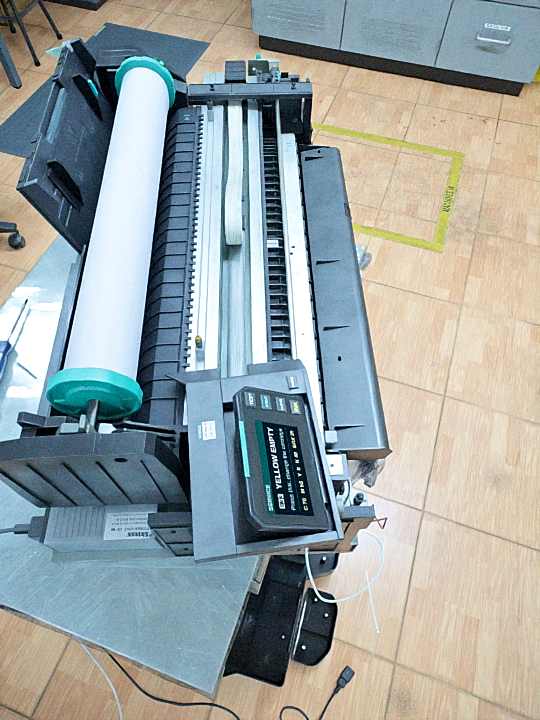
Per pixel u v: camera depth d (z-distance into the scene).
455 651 1.274
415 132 2.379
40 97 2.517
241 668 1.251
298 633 1.290
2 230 1.917
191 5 3.010
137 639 0.649
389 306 1.842
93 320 0.589
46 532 0.646
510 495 1.479
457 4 2.239
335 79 2.610
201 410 0.562
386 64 2.608
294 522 0.469
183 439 0.613
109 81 0.914
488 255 1.973
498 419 1.606
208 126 0.925
